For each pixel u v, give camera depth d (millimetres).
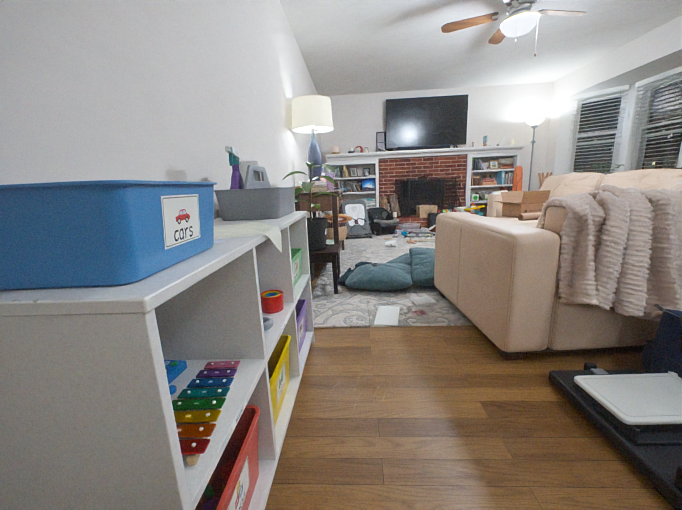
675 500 737
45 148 612
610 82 4414
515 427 1019
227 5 1552
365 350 1534
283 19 2857
